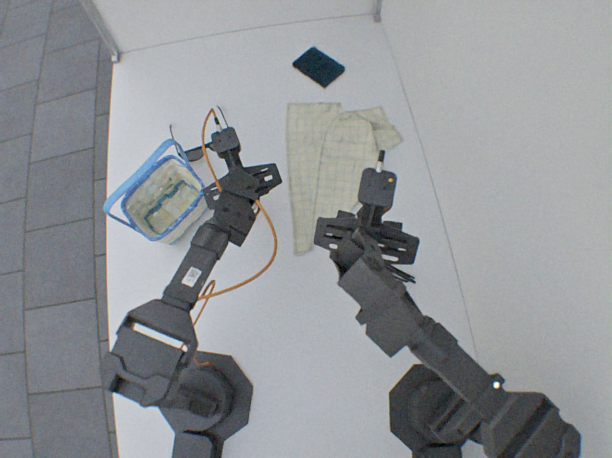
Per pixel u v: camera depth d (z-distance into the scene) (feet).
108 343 5.646
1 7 8.101
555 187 1.731
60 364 5.553
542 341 1.995
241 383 2.886
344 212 2.056
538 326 2.025
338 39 3.882
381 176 1.739
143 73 3.826
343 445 2.758
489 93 2.176
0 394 5.402
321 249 3.217
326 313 3.060
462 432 2.191
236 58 3.839
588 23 1.287
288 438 2.784
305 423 2.815
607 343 1.471
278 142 3.526
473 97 2.378
